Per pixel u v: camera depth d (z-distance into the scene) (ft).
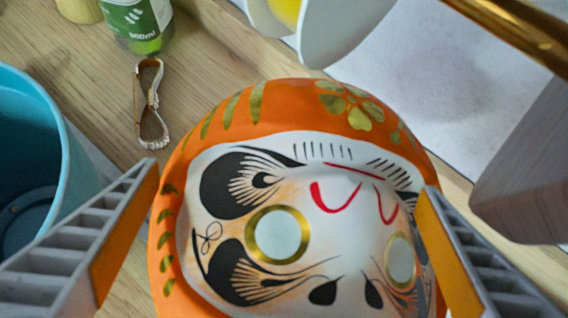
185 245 0.462
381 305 0.437
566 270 1.070
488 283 0.366
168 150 1.373
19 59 1.497
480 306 0.330
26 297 0.319
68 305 0.301
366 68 1.149
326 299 0.413
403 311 0.464
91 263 0.332
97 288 0.343
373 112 0.522
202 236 0.463
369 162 0.490
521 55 0.794
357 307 0.419
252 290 0.419
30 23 1.568
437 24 0.880
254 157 0.489
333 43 0.449
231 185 0.482
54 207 0.715
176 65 1.518
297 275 0.425
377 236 0.450
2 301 0.323
